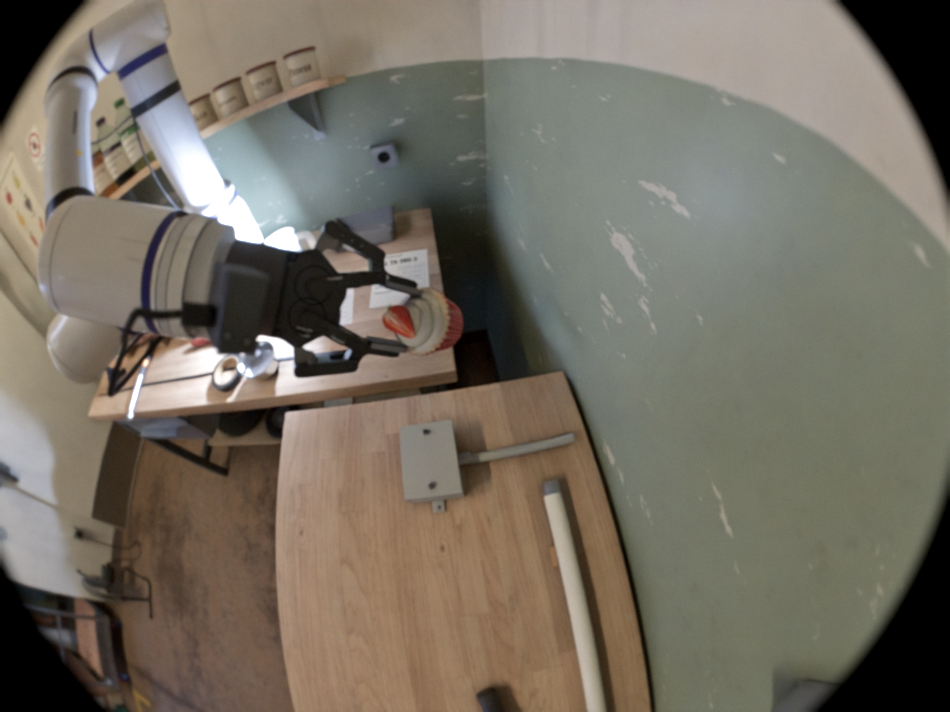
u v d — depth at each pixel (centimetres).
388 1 41.3
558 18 22.9
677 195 19.1
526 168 53.7
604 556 32.3
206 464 108.0
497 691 21.3
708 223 16.6
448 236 109.9
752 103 8.4
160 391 55.6
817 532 6.9
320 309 22.2
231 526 104.5
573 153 34.3
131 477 107.8
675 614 19.6
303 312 20.9
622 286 31.4
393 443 45.5
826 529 6.3
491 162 80.5
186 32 26.5
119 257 9.8
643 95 17.8
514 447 42.5
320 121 65.4
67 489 51.6
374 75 58.9
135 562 76.2
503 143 64.2
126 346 9.4
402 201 94.8
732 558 14.2
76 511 52.4
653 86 16.1
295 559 33.5
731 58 7.8
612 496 38.6
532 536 35.5
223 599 79.4
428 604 30.3
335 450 44.9
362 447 45.2
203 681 43.6
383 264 24.4
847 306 6.6
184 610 68.7
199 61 36.3
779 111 6.9
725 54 8.0
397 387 57.5
